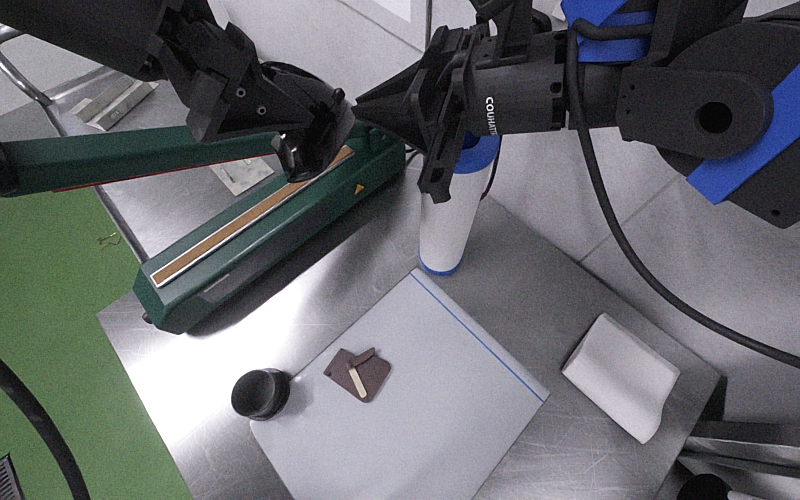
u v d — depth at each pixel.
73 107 0.723
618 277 0.488
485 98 0.196
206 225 0.438
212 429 0.395
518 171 0.500
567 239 0.517
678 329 0.466
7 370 0.139
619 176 0.381
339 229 0.523
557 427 0.398
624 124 0.157
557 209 0.491
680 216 0.358
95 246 1.482
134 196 0.646
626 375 0.417
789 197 0.118
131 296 0.470
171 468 1.101
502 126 0.208
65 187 0.253
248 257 0.429
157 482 1.083
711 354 0.451
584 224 0.470
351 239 0.515
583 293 0.476
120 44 0.158
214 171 0.672
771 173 0.120
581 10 0.157
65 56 1.467
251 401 0.406
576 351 0.437
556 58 0.186
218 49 0.152
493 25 0.377
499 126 0.208
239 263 0.424
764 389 0.423
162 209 0.633
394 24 0.484
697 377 0.425
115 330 0.448
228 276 0.424
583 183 0.425
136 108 0.760
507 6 0.158
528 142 0.449
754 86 0.110
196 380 0.420
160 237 0.605
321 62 0.746
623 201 0.399
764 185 0.123
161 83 0.800
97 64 1.559
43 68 1.443
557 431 0.396
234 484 0.370
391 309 0.463
